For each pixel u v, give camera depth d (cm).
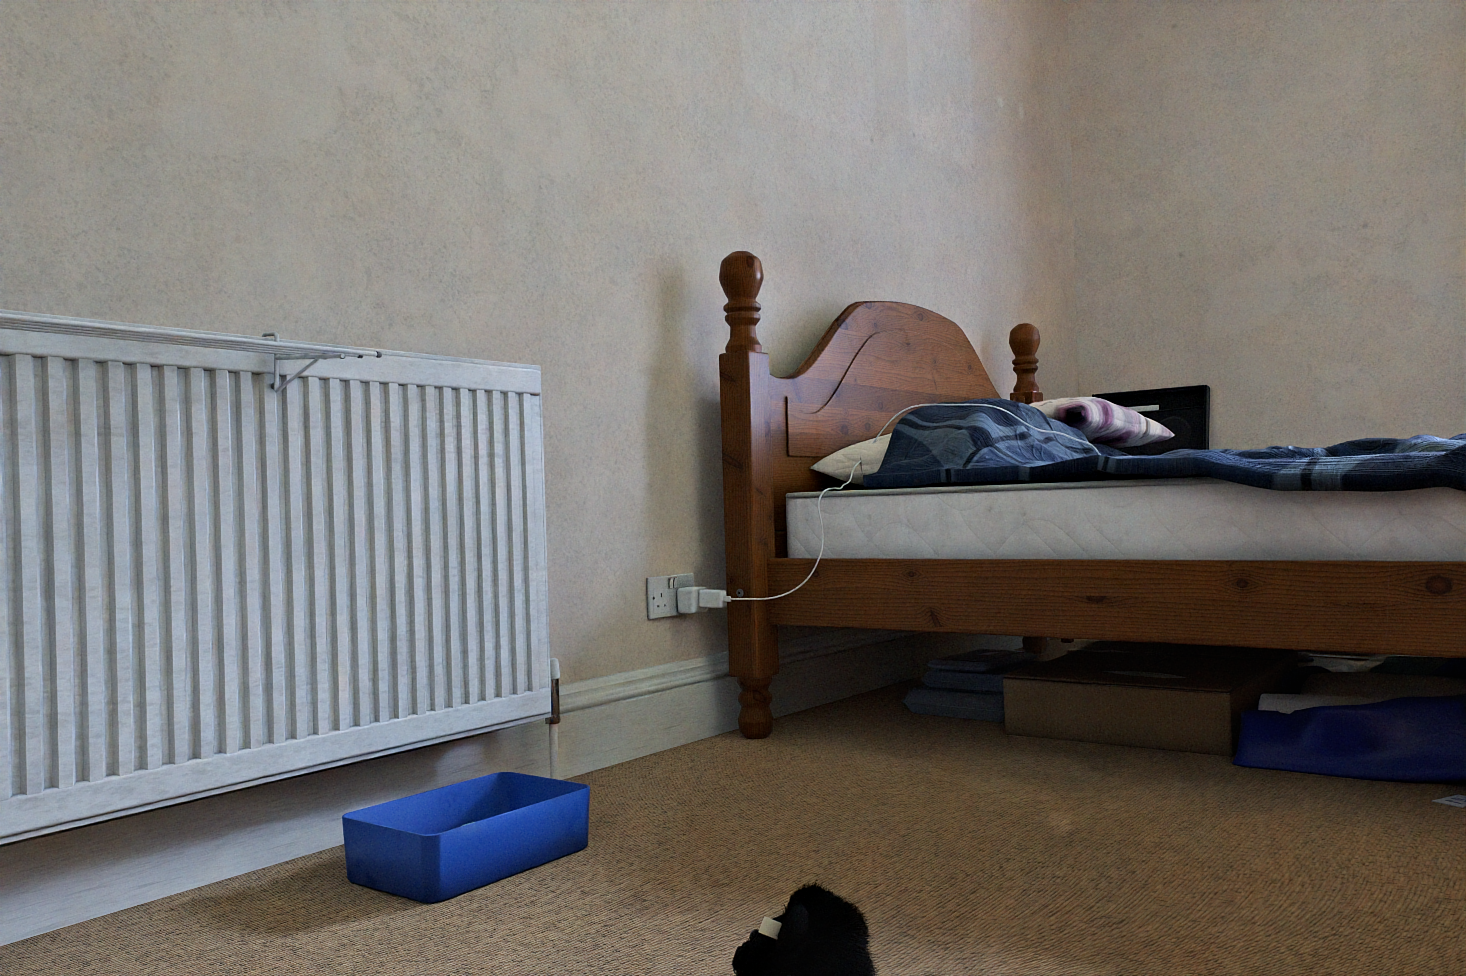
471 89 204.9
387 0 191.5
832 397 272.4
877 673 305.5
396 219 191.3
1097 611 202.5
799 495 247.0
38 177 148.7
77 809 137.2
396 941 136.5
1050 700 235.8
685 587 244.4
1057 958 125.2
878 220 317.4
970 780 203.8
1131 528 204.6
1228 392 399.9
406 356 176.3
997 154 380.2
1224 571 189.8
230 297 168.2
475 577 185.7
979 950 127.9
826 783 204.7
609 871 159.4
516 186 212.5
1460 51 359.1
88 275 152.9
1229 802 185.3
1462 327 359.3
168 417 146.9
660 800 196.6
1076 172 431.1
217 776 150.5
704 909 143.3
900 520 232.7
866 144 313.4
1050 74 417.9
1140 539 203.7
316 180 179.9
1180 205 408.8
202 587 149.7
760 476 244.6
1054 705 235.3
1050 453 251.3
